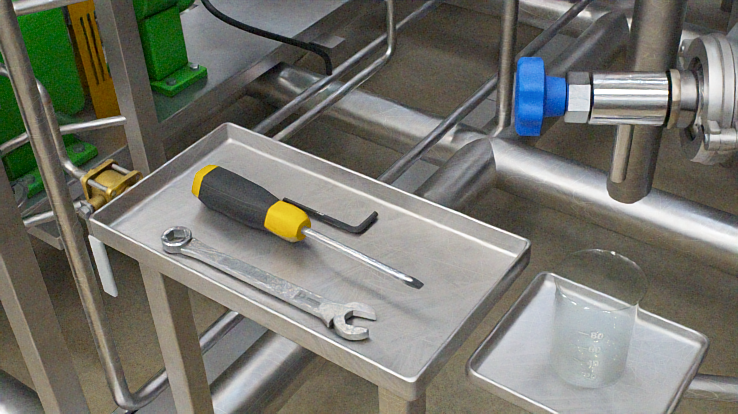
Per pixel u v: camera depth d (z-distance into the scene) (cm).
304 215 64.1
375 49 154.0
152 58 139.6
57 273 154.5
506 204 164.6
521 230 158.8
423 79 199.3
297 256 64.5
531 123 45.6
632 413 55.1
